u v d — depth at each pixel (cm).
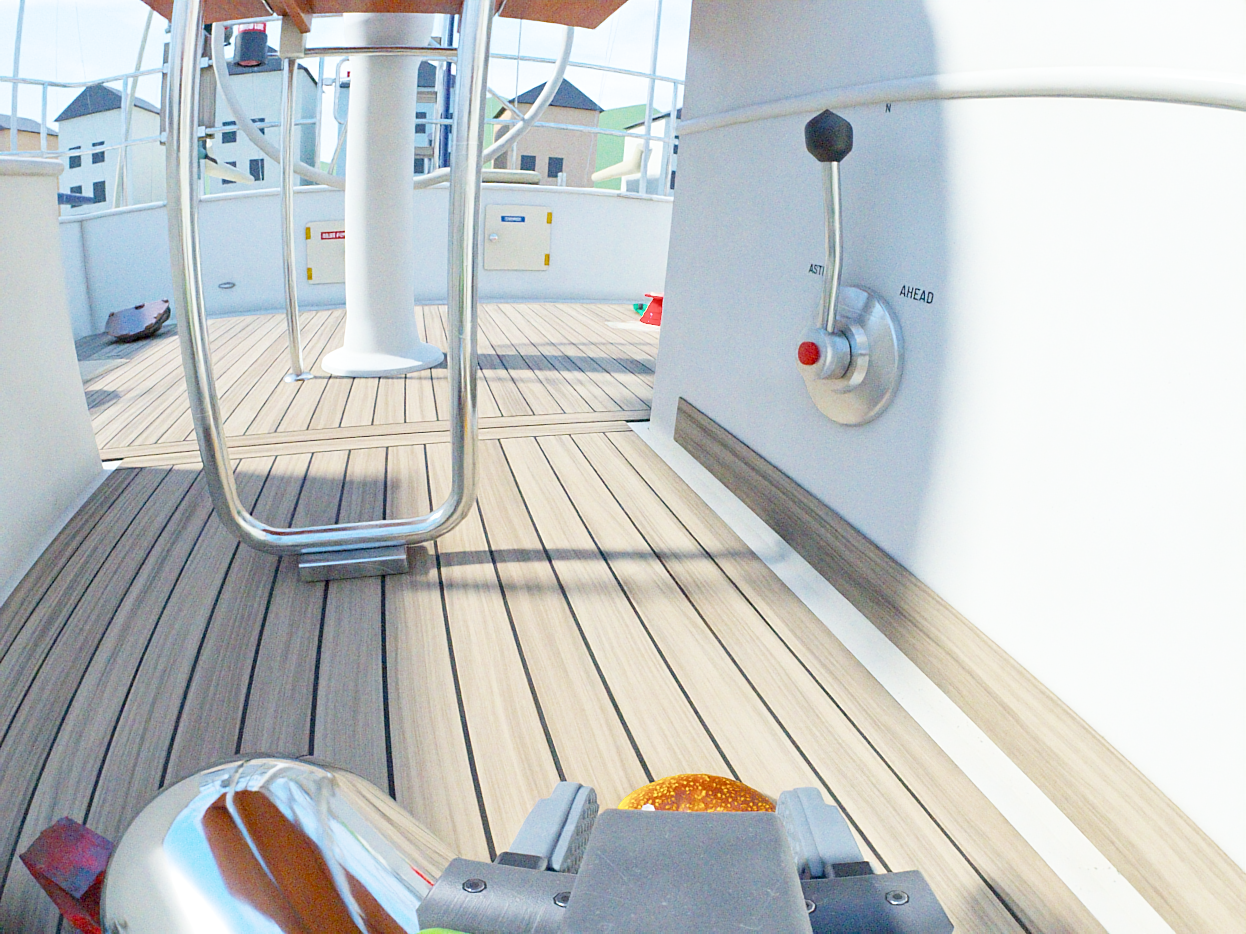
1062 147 23.4
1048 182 25.0
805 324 50.0
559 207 192.0
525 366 113.7
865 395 42.3
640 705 36.9
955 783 30.2
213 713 30.5
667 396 79.9
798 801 12.7
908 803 29.1
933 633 37.4
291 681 34.7
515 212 186.8
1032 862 23.7
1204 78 13.6
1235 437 16.9
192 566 44.2
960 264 32.8
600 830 7.7
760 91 50.2
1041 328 27.7
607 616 45.5
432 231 180.7
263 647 37.1
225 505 40.6
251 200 152.7
